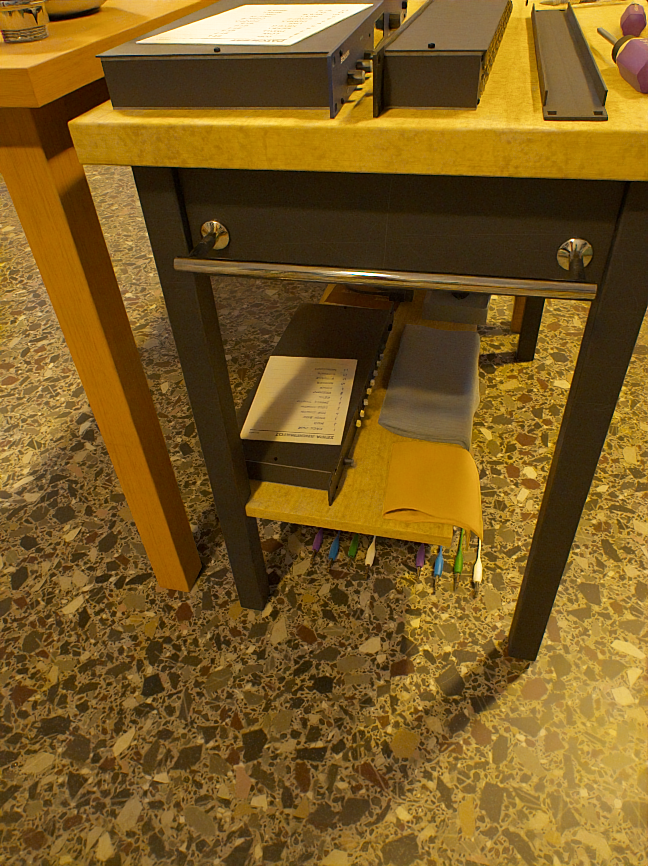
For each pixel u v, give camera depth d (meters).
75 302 0.695
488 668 0.918
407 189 0.532
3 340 1.686
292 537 1.123
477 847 0.750
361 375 1.007
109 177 2.640
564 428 0.652
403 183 0.529
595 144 0.439
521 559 1.061
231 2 0.724
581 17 0.764
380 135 0.469
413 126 0.461
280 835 0.770
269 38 0.528
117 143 0.521
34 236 0.651
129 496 0.907
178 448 1.320
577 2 0.813
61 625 1.010
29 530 1.167
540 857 0.739
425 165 0.475
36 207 0.627
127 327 0.763
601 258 0.531
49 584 1.072
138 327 1.701
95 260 0.685
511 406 1.368
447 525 0.817
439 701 0.885
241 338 1.633
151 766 0.839
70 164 0.626
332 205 0.556
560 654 0.929
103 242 0.695
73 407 1.446
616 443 1.263
